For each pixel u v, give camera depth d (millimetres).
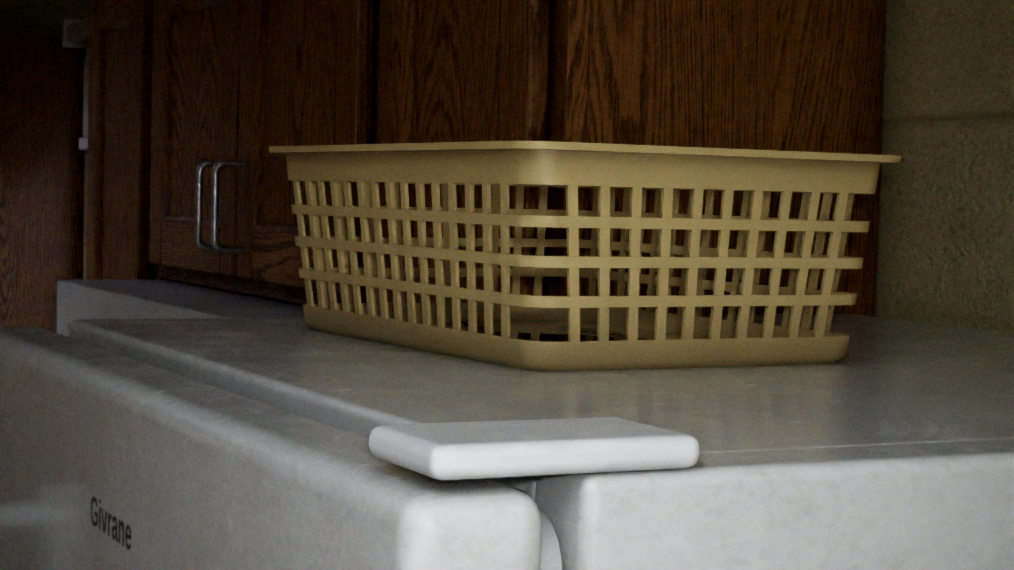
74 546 1000
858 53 1587
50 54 4052
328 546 664
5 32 4846
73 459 1002
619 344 1006
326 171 1189
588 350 997
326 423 844
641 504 638
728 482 653
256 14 2068
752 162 1030
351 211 1163
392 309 1290
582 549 632
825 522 672
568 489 640
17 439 1128
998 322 1473
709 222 1022
